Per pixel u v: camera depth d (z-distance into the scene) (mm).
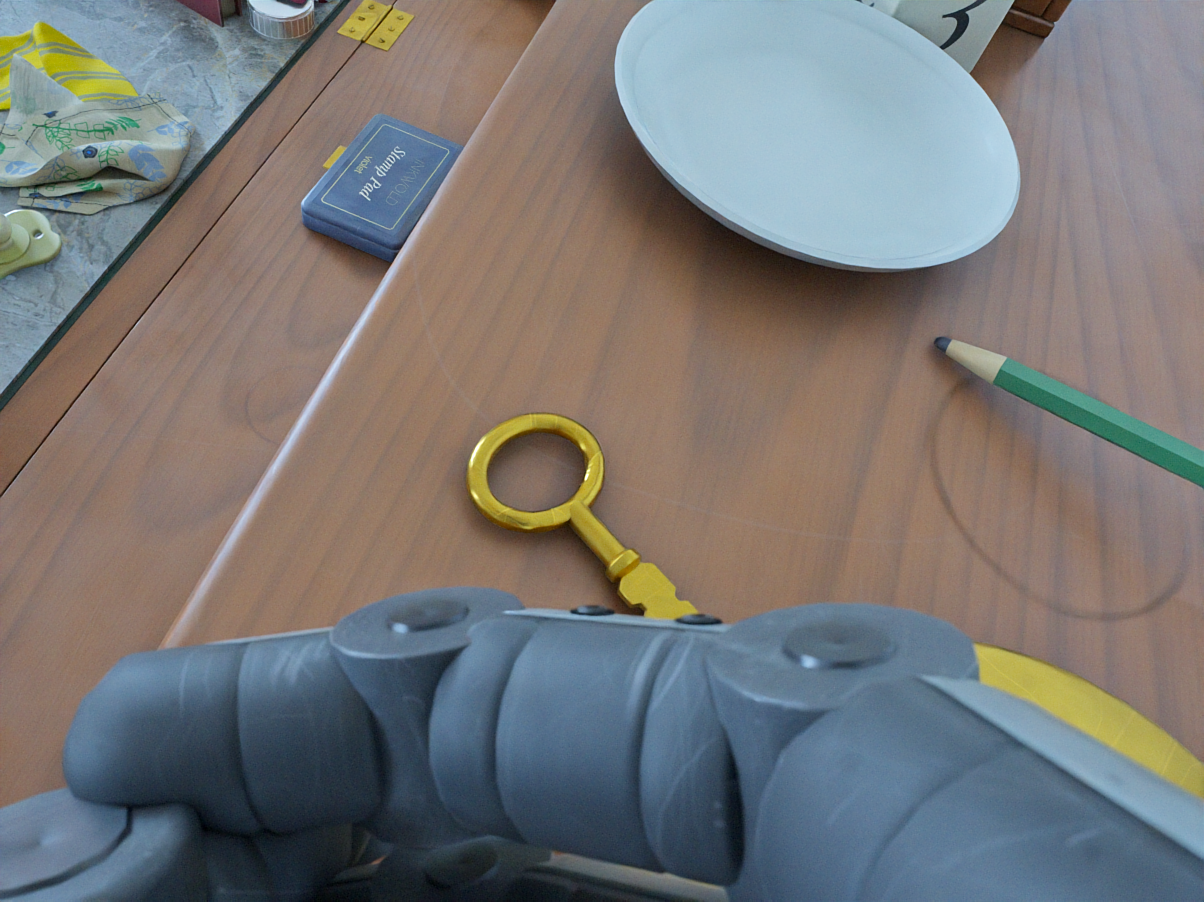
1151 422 219
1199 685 183
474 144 222
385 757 71
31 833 65
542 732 64
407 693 70
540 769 64
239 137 586
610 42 253
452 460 175
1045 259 243
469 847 83
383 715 71
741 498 184
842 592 178
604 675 64
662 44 240
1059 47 303
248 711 70
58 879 59
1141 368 229
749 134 238
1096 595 189
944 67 254
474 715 67
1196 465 188
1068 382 220
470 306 195
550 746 63
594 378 192
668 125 233
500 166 219
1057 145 272
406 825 72
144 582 429
